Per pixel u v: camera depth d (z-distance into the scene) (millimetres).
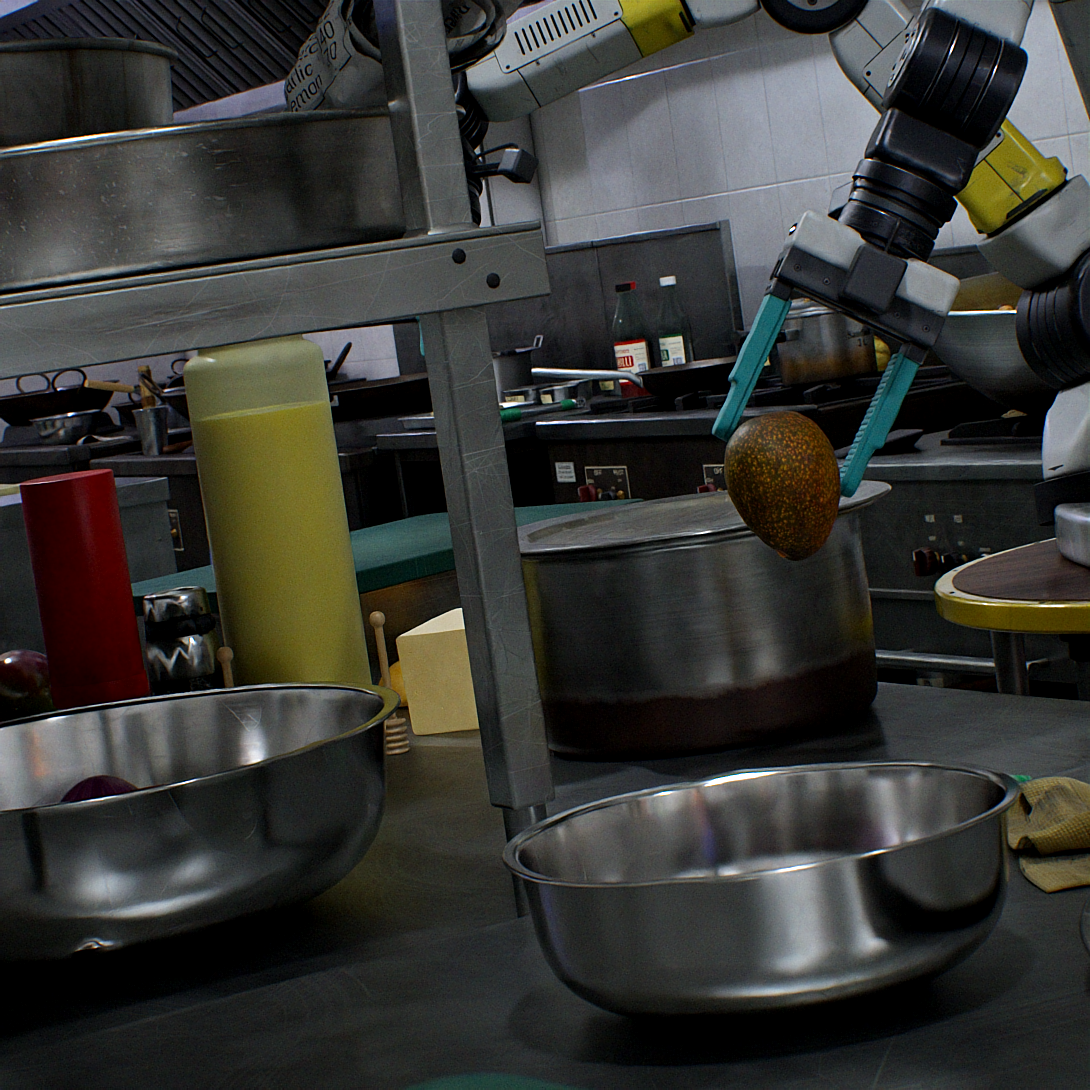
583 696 2125
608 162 7099
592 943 1198
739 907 1161
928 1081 1107
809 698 2110
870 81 2568
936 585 2532
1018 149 2567
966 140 1907
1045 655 4608
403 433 6392
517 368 6784
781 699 2099
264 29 7909
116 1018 1569
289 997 1387
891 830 1342
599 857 1337
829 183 6325
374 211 1641
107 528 2425
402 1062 1243
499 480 1585
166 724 1957
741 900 1161
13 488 5887
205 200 1559
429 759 2254
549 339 7097
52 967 1642
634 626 2092
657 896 1171
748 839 1364
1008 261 2608
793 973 1166
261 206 1579
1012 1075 1099
